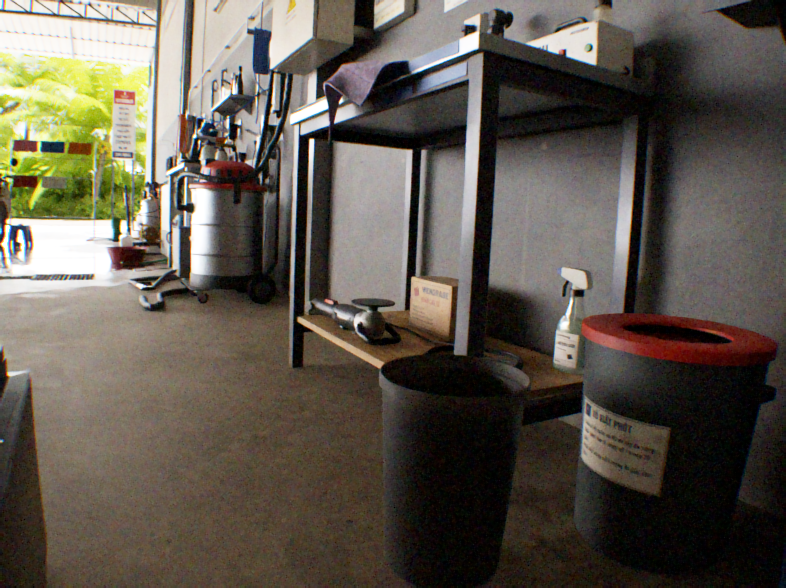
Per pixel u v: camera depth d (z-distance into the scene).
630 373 0.761
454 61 0.970
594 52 1.078
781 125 0.905
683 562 0.754
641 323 0.927
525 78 0.954
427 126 1.686
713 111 1.024
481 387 0.869
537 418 1.078
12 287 3.222
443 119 1.553
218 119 5.381
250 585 0.721
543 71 0.973
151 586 0.698
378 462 1.139
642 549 0.769
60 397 1.396
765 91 0.926
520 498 1.002
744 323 0.984
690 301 1.088
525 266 1.536
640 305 1.199
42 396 1.391
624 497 0.781
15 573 0.391
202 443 1.182
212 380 1.637
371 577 0.755
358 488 1.021
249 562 0.773
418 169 1.959
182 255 3.398
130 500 0.918
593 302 1.321
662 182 1.140
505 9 1.572
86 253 5.876
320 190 2.773
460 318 0.975
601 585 0.741
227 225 2.950
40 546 0.617
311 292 2.821
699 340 0.909
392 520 0.758
